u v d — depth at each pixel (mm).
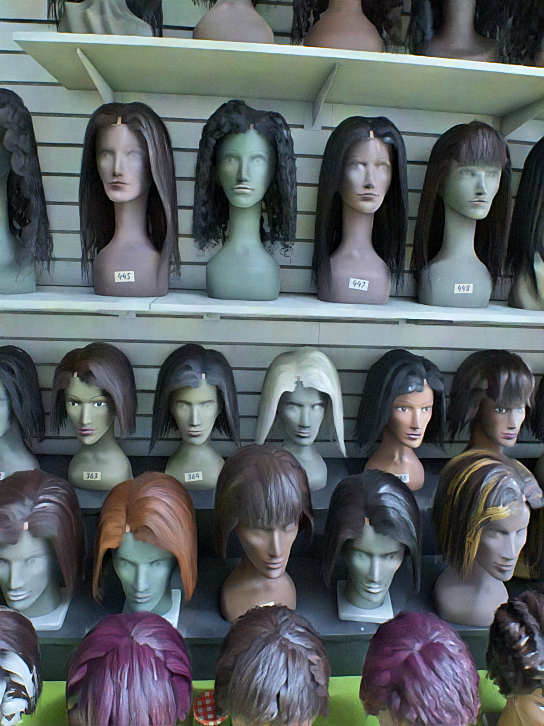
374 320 1507
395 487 1030
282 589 1077
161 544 921
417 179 1418
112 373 1235
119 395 1242
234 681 742
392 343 1527
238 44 993
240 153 1117
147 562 948
